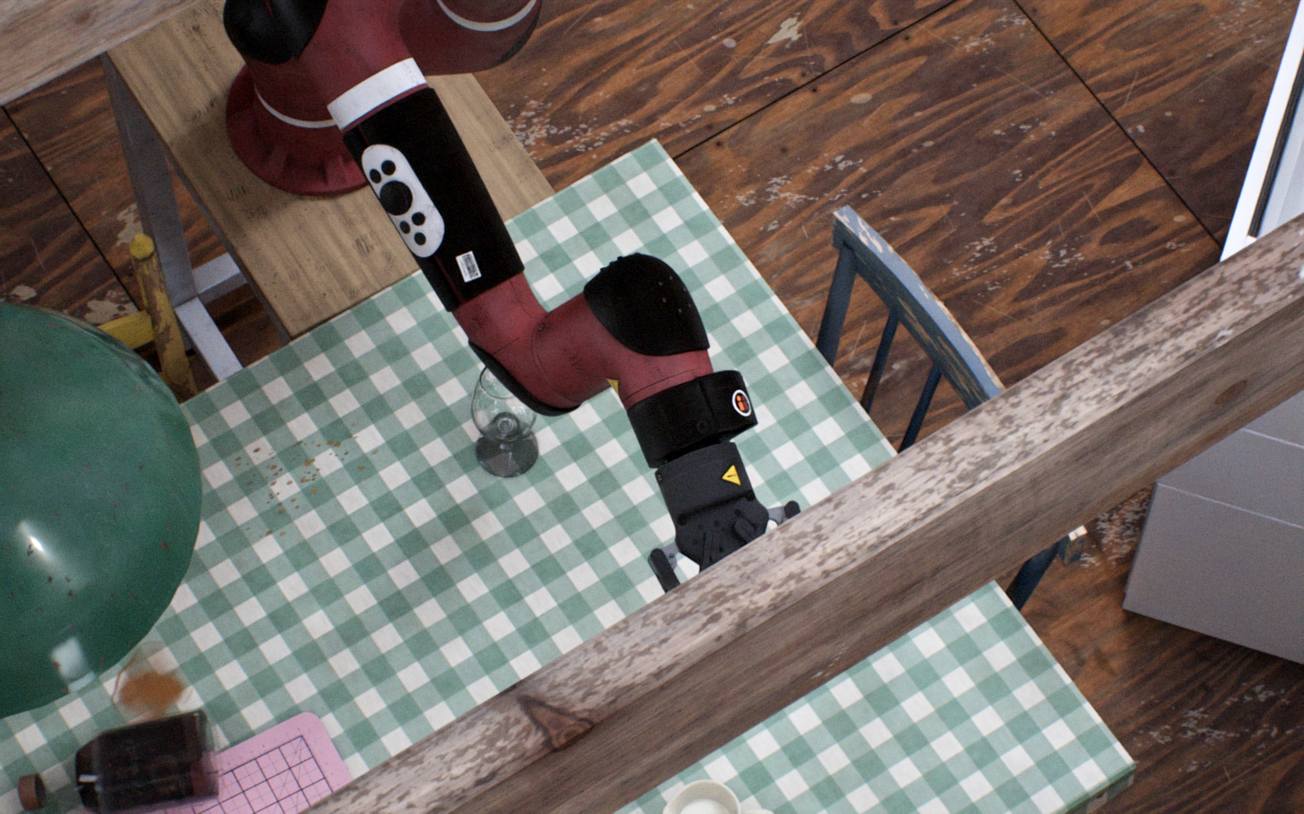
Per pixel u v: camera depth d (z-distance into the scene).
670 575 3.045
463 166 3.160
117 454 2.635
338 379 3.712
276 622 3.587
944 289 4.619
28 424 2.617
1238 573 4.228
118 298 4.615
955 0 4.826
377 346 3.730
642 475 3.661
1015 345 4.582
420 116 3.146
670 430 3.047
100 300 4.613
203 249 4.648
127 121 4.059
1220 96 4.753
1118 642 4.394
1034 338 4.587
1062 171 4.700
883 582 2.000
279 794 3.500
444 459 3.670
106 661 2.620
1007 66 4.774
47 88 4.760
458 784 1.889
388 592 3.602
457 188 3.149
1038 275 4.629
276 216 3.848
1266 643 4.363
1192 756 4.325
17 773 3.513
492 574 3.611
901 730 3.533
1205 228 4.662
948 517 1.977
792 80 4.765
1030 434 1.983
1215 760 4.323
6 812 3.495
